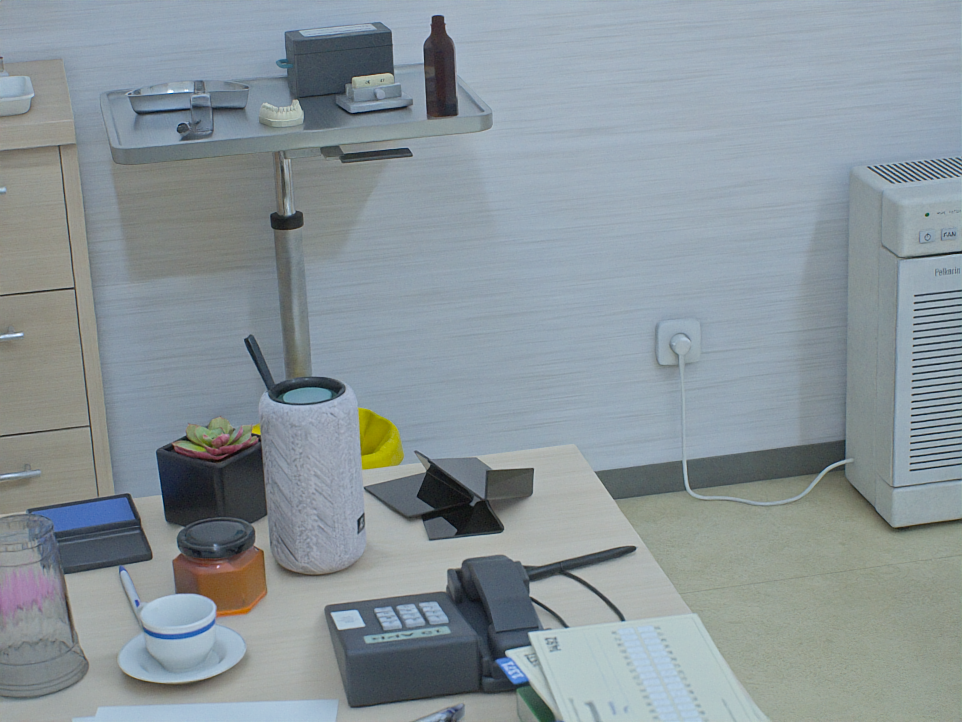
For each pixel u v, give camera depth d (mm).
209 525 2102
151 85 3537
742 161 3958
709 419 4114
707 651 1833
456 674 1906
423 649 1892
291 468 2104
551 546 2195
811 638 3566
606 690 1778
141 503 2340
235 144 3278
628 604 2067
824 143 3981
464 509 2282
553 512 2272
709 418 4113
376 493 2325
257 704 1911
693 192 3957
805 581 3762
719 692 1767
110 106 3549
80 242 3310
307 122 3397
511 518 2263
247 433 2287
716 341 4064
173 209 3763
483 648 1924
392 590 2117
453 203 3867
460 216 3878
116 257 3769
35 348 3349
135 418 3871
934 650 3510
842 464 4200
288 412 2087
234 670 1977
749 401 4120
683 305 4026
